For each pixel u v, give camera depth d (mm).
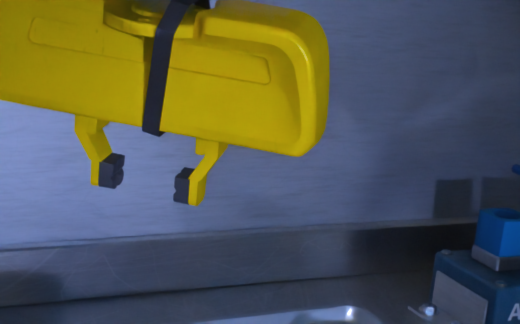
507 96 1030
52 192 845
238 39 543
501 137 1042
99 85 585
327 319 864
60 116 830
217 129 574
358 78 946
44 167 836
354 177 975
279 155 932
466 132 1020
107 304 865
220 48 558
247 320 827
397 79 966
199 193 607
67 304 857
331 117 945
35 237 849
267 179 933
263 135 568
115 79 581
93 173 616
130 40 574
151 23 552
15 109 812
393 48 954
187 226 910
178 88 573
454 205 1040
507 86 1026
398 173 997
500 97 1026
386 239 993
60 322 822
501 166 1052
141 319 842
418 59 970
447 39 978
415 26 958
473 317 882
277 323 841
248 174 923
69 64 586
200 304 884
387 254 999
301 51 540
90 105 591
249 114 566
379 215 1001
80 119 604
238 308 884
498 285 862
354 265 985
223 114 570
